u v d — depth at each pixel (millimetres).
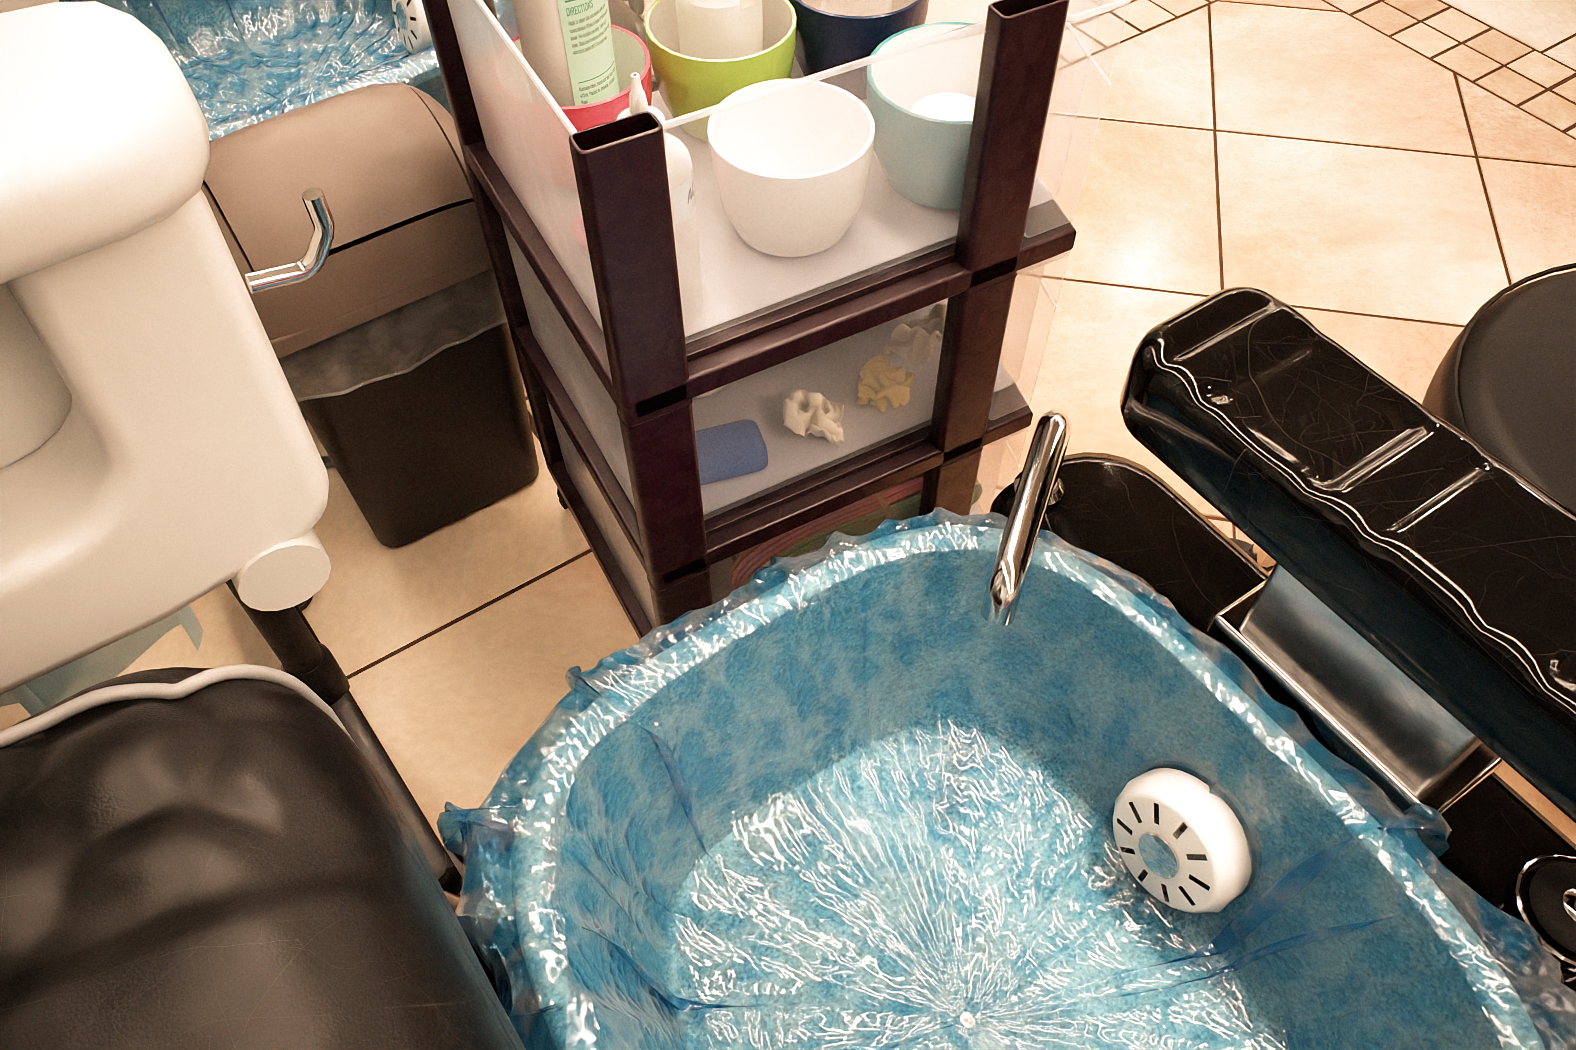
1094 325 1428
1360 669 674
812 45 877
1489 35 1800
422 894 471
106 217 399
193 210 434
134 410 472
